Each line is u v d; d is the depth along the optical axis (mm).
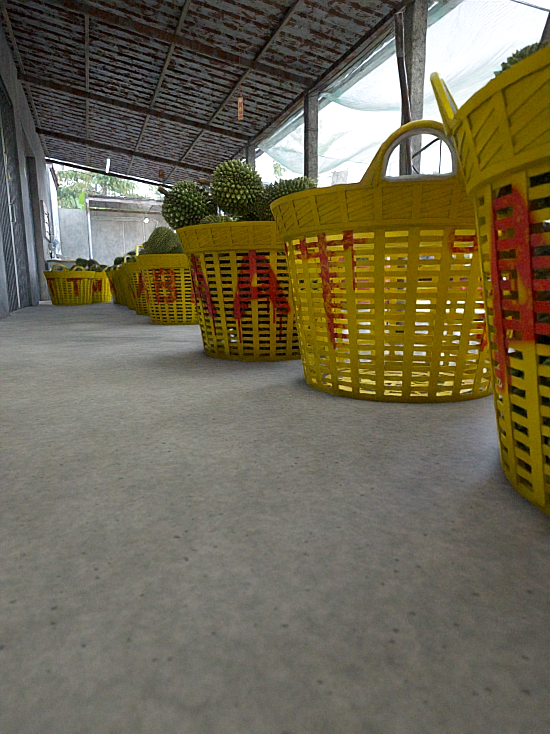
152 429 961
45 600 445
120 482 705
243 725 318
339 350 1621
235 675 357
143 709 331
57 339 2593
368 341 1655
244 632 400
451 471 735
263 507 621
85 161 11667
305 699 337
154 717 325
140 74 6662
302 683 350
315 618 416
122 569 490
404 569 486
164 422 1009
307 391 1287
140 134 8978
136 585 464
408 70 4185
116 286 7457
